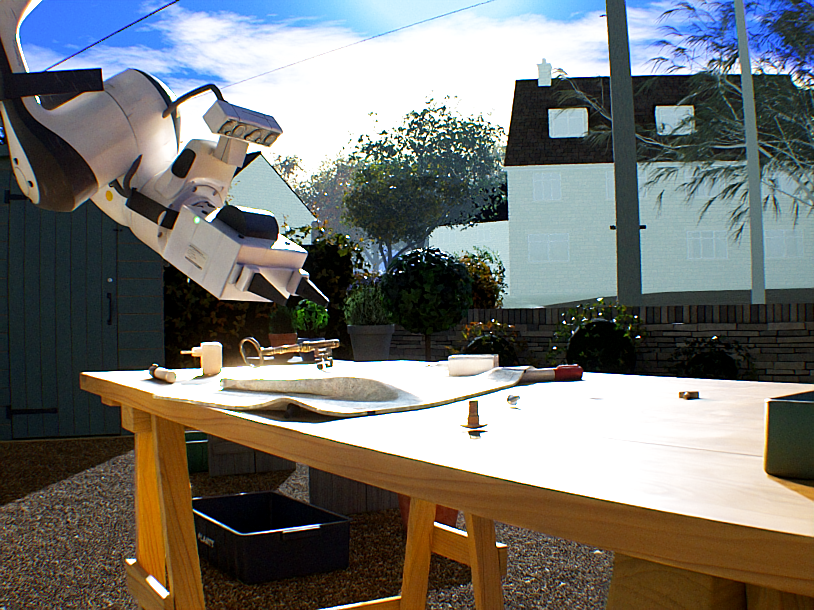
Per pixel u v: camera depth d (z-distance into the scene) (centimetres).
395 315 346.0
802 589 35.2
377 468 65.1
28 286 578.3
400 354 1023.3
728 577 38.8
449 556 164.2
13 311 572.1
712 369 715.7
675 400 94.1
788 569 35.9
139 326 622.1
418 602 169.7
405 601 168.4
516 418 82.8
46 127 81.0
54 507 377.0
